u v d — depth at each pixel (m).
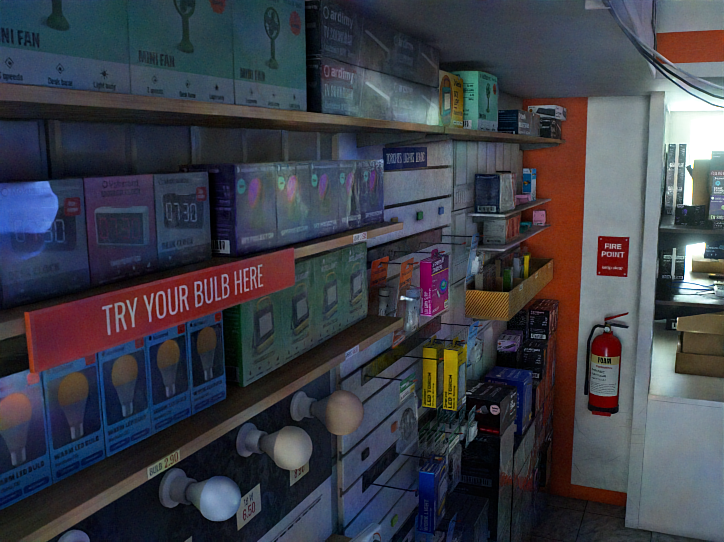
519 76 2.534
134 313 0.781
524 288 2.967
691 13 2.519
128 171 1.055
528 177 3.384
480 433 2.590
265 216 1.084
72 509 0.723
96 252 0.795
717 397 3.269
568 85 2.867
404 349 2.117
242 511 1.361
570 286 3.619
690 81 2.677
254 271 0.999
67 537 0.946
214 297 0.916
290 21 1.083
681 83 2.757
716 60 2.509
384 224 1.493
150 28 0.810
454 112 1.973
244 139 1.325
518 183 3.539
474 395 2.609
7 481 0.723
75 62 0.716
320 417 1.484
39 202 0.715
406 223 2.076
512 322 3.449
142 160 1.074
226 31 0.940
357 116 1.315
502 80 2.672
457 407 2.175
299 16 1.106
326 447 1.684
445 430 2.427
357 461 1.854
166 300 0.830
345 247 1.462
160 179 0.892
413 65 1.579
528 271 3.221
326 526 1.719
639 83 2.771
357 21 1.289
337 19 1.213
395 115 1.494
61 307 0.686
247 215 1.037
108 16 0.751
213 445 1.262
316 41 1.162
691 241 3.222
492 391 2.651
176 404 0.958
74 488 0.769
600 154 3.461
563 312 3.654
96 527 1.006
